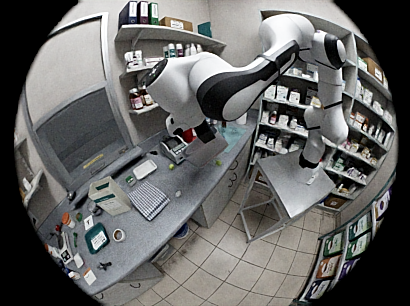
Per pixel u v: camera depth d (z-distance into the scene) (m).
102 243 0.243
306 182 0.442
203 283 0.520
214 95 0.148
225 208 1.254
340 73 0.143
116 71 0.468
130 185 0.547
